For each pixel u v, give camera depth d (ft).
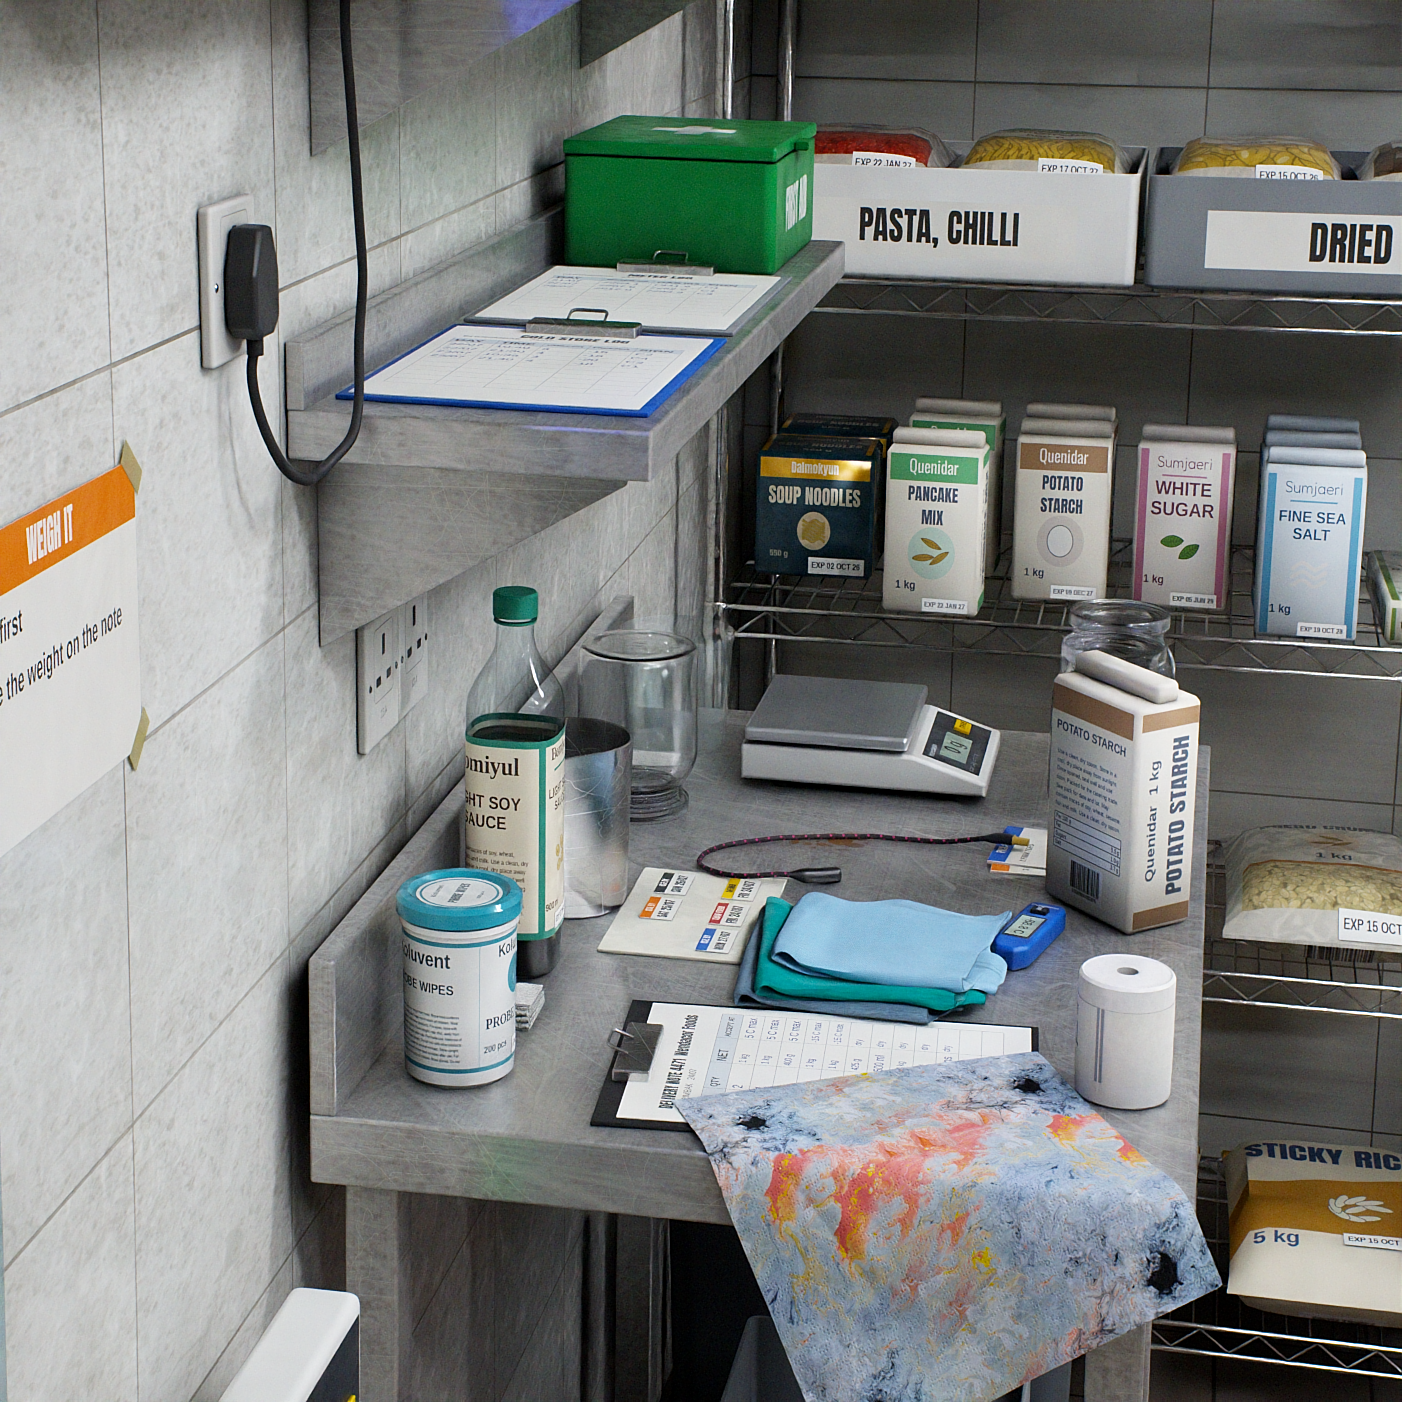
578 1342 10.397
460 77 7.859
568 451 6.414
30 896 5.251
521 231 8.439
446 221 7.791
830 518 11.751
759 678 13.179
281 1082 6.769
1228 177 10.740
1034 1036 7.273
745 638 13.151
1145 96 12.314
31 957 5.272
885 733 9.059
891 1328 6.586
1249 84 12.226
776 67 12.575
